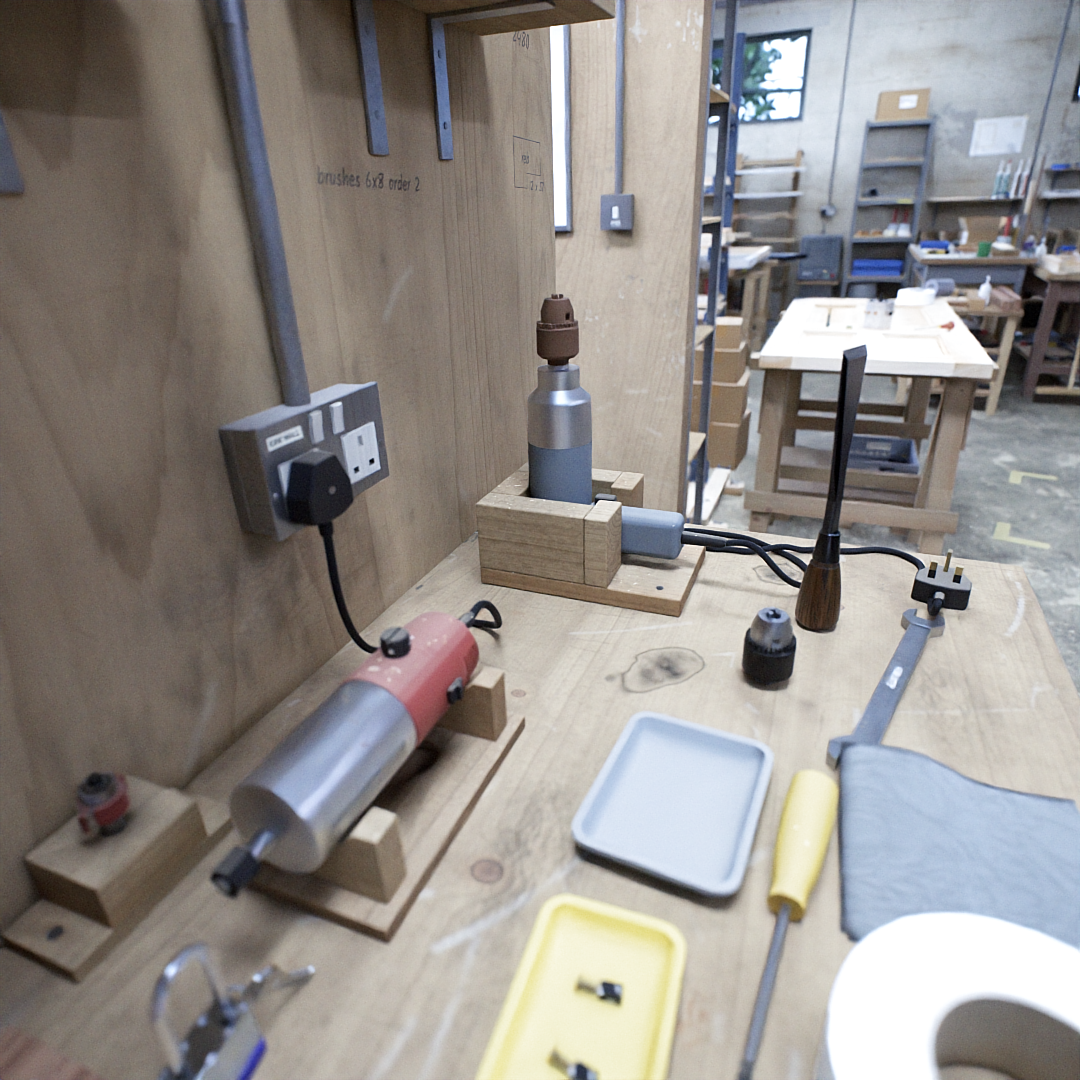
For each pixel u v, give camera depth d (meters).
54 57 0.369
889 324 2.726
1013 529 2.905
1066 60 6.291
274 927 0.410
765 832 0.460
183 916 0.418
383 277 0.654
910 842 0.435
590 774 0.511
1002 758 0.513
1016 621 0.674
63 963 0.381
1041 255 4.820
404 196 0.668
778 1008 0.360
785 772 0.507
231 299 0.496
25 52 0.356
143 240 0.428
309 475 0.506
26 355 0.375
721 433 3.579
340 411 0.559
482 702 0.516
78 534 0.415
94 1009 0.371
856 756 0.495
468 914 0.413
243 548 0.538
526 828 0.469
